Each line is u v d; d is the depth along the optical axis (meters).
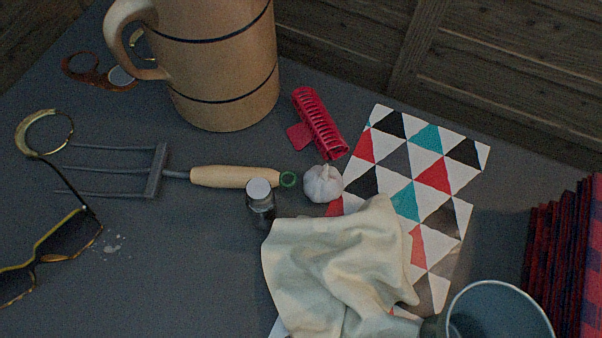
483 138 0.538
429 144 0.530
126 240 0.468
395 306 0.441
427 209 0.490
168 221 0.479
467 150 0.528
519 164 0.523
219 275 0.453
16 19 0.686
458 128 0.544
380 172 0.510
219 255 0.463
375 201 0.434
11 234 0.468
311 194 0.467
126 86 0.557
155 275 0.451
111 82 0.560
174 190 0.496
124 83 0.563
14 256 0.457
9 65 0.710
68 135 0.525
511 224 0.487
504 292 0.346
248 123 0.522
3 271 0.390
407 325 0.390
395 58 0.661
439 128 0.541
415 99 0.724
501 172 0.517
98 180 0.499
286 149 0.524
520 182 0.512
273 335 0.425
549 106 0.609
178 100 0.490
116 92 0.556
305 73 0.578
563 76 0.549
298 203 0.492
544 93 0.593
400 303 0.443
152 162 0.486
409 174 0.511
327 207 0.491
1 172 0.501
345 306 0.413
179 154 0.517
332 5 0.624
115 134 0.527
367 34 0.643
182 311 0.436
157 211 0.484
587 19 0.477
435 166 0.515
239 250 0.466
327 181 0.458
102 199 0.489
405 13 0.578
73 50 0.585
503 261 0.468
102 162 0.510
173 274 0.452
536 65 0.552
